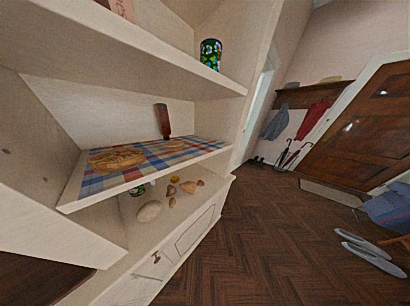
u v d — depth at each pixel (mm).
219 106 439
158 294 548
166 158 276
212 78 209
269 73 1172
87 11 85
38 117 193
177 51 144
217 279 606
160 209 359
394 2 866
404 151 1087
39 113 203
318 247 775
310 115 1396
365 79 1078
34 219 115
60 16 80
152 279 418
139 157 230
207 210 550
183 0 292
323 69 1243
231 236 827
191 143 435
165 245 353
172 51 139
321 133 1454
